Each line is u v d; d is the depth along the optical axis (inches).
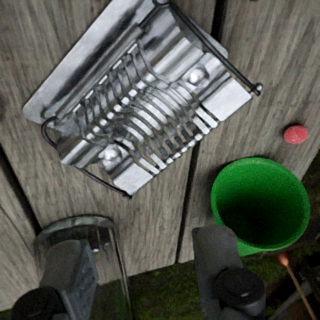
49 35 7.56
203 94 8.38
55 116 8.79
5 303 17.66
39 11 7.12
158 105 9.16
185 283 118.15
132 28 7.50
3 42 7.40
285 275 148.06
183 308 138.50
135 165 9.45
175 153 9.25
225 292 3.70
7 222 12.39
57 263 4.38
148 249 17.41
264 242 14.73
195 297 126.31
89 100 8.55
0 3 6.80
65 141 8.82
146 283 109.24
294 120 12.39
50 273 4.31
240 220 16.30
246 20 8.63
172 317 145.09
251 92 8.28
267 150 13.40
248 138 12.46
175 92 8.75
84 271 4.42
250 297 3.61
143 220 15.00
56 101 8.85
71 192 12.08
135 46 7.74
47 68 8.16
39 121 9.19
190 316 151.52
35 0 6.93
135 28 7.46
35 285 17.01
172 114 9.21
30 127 9.37
